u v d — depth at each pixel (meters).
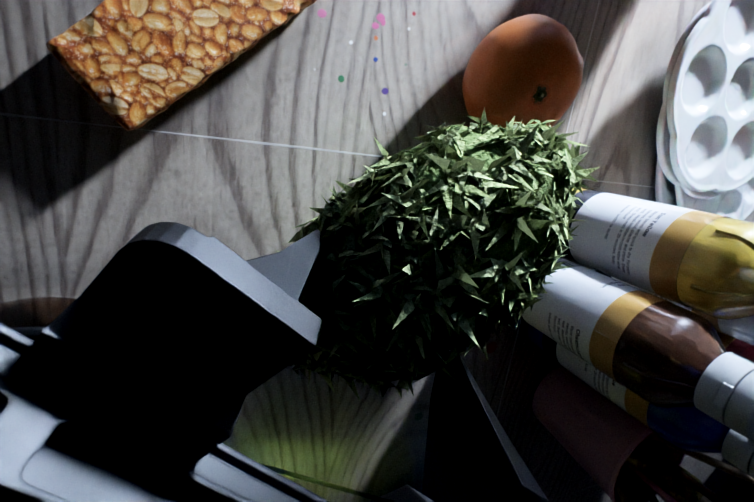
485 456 0.130
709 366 0.184
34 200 0.186
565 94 0.224
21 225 0.187
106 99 0.174
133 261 0.053
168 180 0.205
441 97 0.247
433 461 0.142
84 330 0.054
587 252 0.265
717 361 0.183
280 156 0.221
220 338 0.060
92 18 0.163
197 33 0.179
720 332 0.265
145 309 0.057
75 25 0.163
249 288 0.057
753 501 2.872
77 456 0.055
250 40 0.188
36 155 0.182
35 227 0.190
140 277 0.054
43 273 0.196
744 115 0.305
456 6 0.233
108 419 0.057
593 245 0.258
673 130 0.280
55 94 0.178
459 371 0.157
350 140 0.233
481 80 0.219
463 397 0.148
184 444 0.061
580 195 0.281
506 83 0.213
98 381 0.054
